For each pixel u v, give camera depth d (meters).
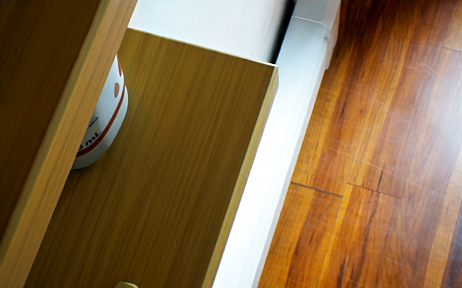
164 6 1.295
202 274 0.547
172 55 0.603
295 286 1.890
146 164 0.576
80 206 0.570
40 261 0.559
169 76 0.598
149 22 1.287
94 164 0.580
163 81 0.597
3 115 0.262
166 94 0.593
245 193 1.778
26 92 0.264
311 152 1.994
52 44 0.269
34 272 0.557
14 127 0.260
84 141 0.550
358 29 2.094
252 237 1.745
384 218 1.926
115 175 0.576
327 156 1.988
